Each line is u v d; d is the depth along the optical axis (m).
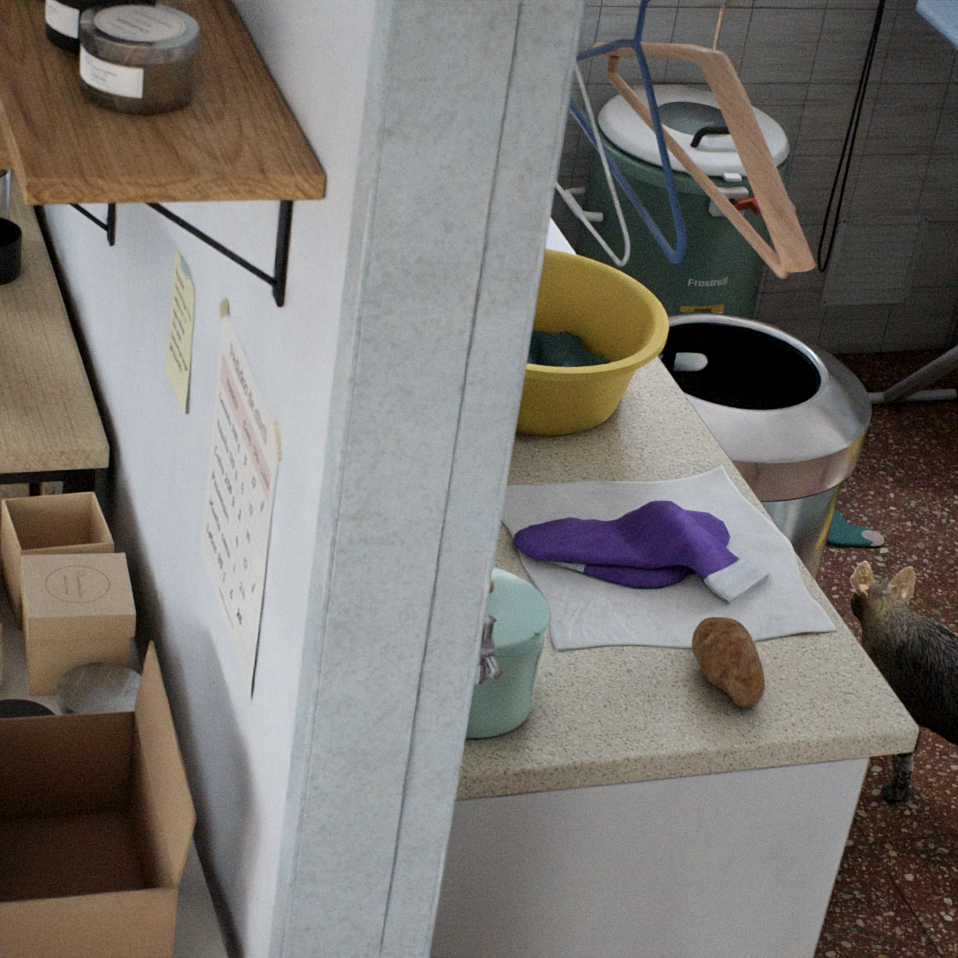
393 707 1.757
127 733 2.098
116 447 2.503
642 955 2.314
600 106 4.269
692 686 2.263
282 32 1.718
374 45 1.476
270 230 1.787
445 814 1.838
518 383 1.627
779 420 3.217
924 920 3.339
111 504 2.554
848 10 4.314
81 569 2.293
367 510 1.646
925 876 3.421
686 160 1.958
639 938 2.298
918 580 4.088
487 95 1.490
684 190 3.962
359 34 1.525
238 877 2.031
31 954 1.900
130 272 2.365
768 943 2.362
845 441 3.247
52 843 2.100
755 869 2.293
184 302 2.110
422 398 1.607
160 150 1.616
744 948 2.355
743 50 4.294
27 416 2.480
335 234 1.609
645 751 2.168
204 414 2.058
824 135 4.453
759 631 2.355
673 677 2.271
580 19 1.482
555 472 2.562
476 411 1.629
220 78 1.733
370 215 1.513
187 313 2.100
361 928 1.879
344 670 1.722
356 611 1.694
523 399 2.579
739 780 2.215
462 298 1.571
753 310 4.218
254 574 1.900
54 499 2.402
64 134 1.617
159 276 2.220
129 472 2.435
